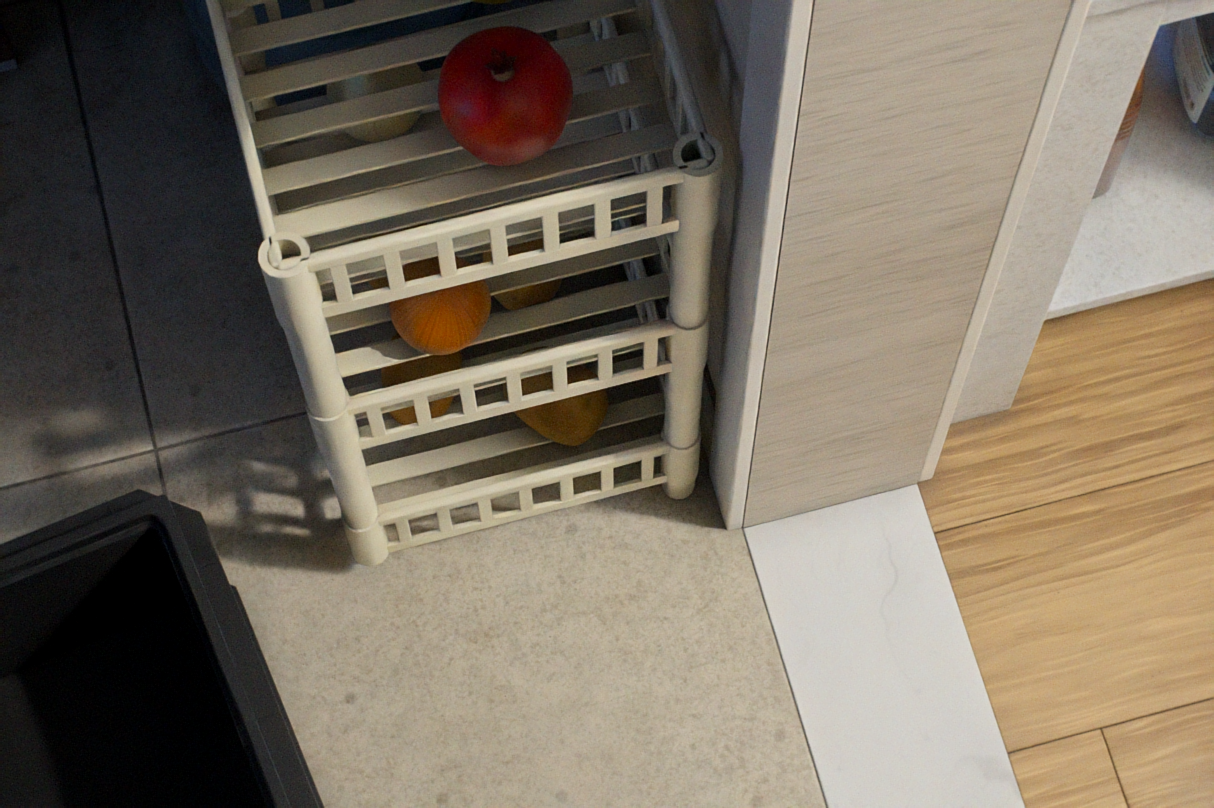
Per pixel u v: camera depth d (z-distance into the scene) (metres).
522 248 2.056
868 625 2.031
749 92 1.459
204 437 2.094
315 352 1.613
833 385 1.812
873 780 1.983
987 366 1.988
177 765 1.964
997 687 2.012
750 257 1.601
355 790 1.981
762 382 1.771
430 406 2.015
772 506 2.030
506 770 1.987
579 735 1.997
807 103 1.391
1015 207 1.603
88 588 1.900
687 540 2.058
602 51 1.648
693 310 1.715
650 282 1.844
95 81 2.218
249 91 1.638
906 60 1.376
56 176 2.184
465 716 2.003
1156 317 2.132
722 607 2.037
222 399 2.105
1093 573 2.047
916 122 1.450
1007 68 1.418
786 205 1.510
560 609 2.036
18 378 2.113
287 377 2.113
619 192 1.525
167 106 2.209
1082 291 1.976
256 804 1.952
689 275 1.661
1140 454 2.086
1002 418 2.098
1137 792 1.980
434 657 2.022
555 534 2.060
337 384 1.680
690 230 1.594
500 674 2.016
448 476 2.079
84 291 2.143
